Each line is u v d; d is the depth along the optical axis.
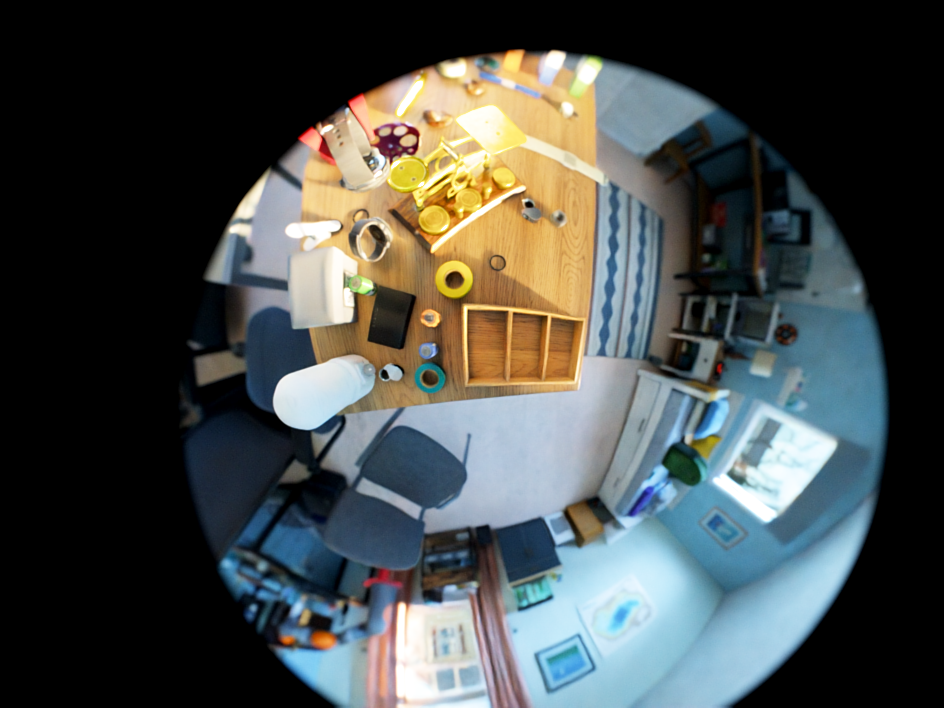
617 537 1.988
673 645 0.638
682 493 1.833
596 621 1.065
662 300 1.280
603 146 0.468
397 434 0.576
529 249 0.251
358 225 0.102
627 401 1.694
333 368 0.155
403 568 0.491
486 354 0.313
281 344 0.246
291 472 0.684
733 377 1.212
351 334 0.203
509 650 0.783
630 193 0.710
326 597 0.498
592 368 1.336
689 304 1.258
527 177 0.174
